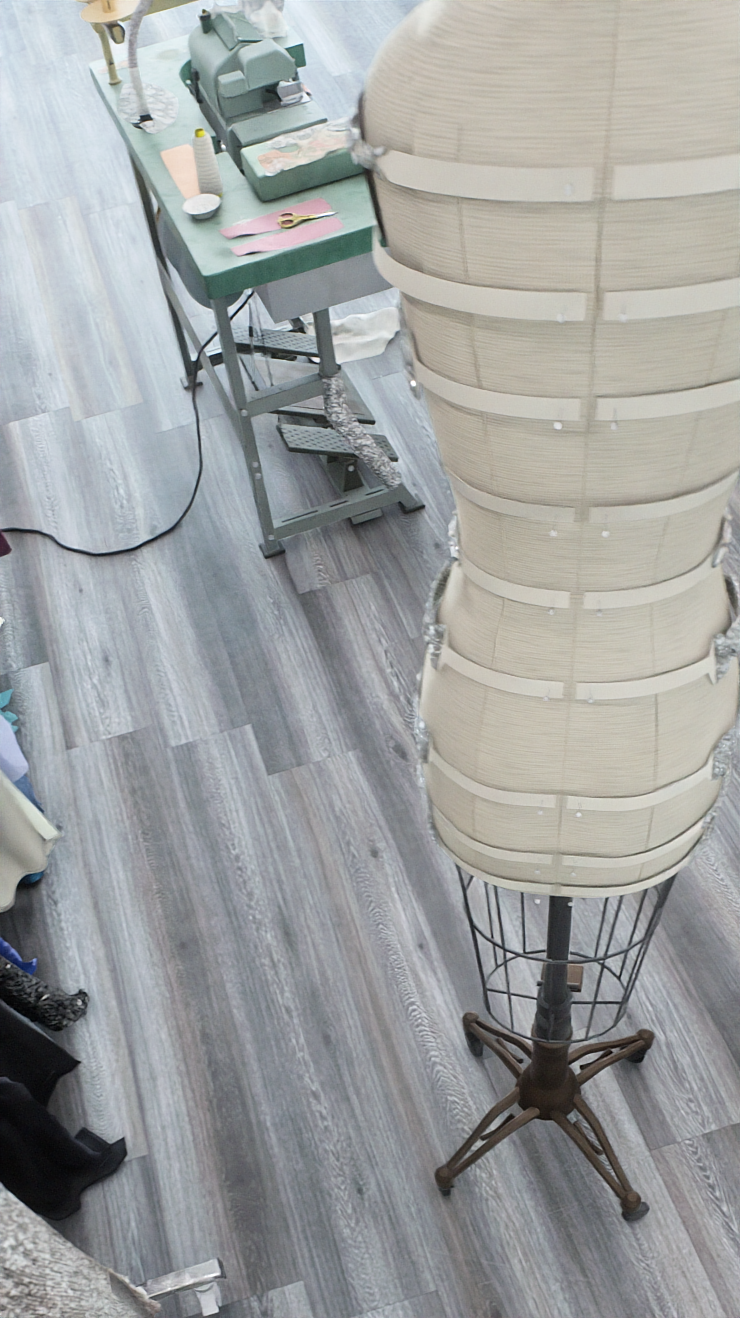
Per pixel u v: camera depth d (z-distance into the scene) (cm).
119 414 323.6
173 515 297.0
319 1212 194.1
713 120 59.3
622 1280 182.2
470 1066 204.9
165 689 264.0
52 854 242.2
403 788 240.2
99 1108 209.4
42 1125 184.5
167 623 275.6
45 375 338.6
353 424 261.9
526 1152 195.2
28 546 297.4
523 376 71.6
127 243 373.5
